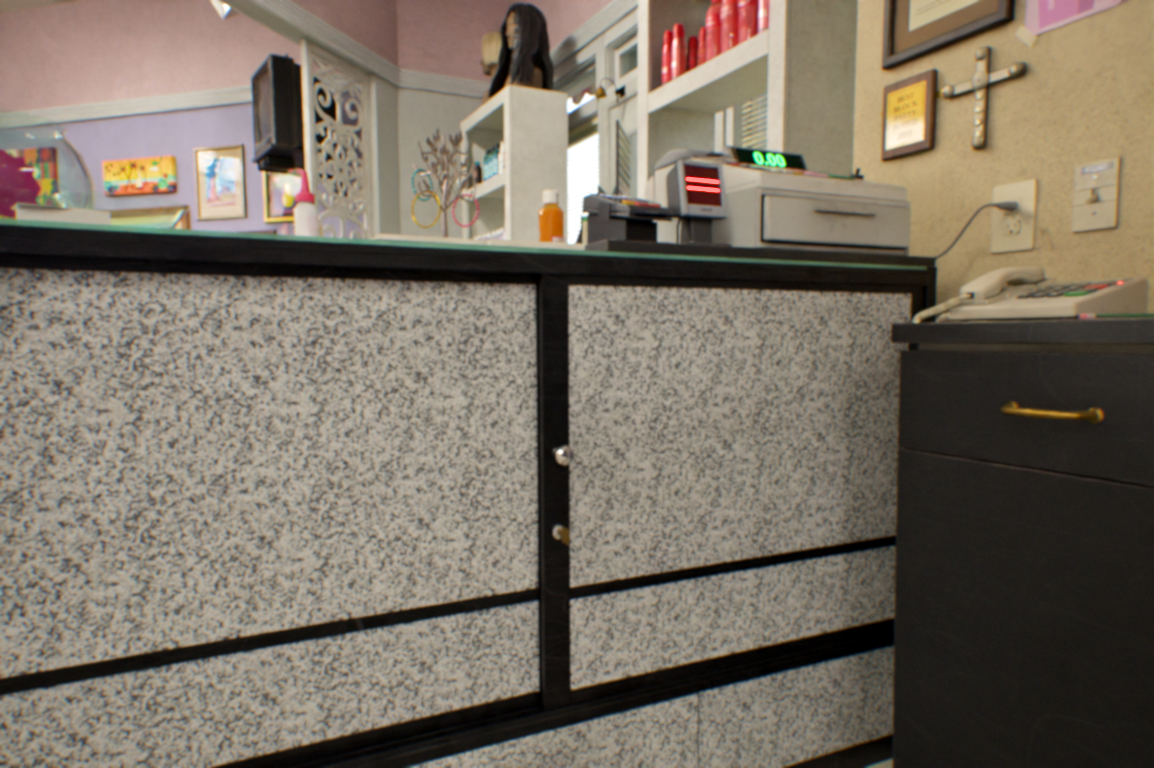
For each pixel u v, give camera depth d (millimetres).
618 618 1235
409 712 1114
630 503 1232
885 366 1460
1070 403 1033
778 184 1349
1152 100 1271
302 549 1035
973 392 1157
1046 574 1071
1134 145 1295
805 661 1405
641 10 2853
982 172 1534
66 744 932
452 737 1115
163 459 956
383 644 1091
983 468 1147
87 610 932
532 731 1170
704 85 2530
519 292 1148
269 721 1031
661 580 1265
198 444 972
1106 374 993
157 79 5644
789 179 1359
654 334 1232
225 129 5487
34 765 920
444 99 5190
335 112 4849
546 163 4153
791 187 1362
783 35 2192
